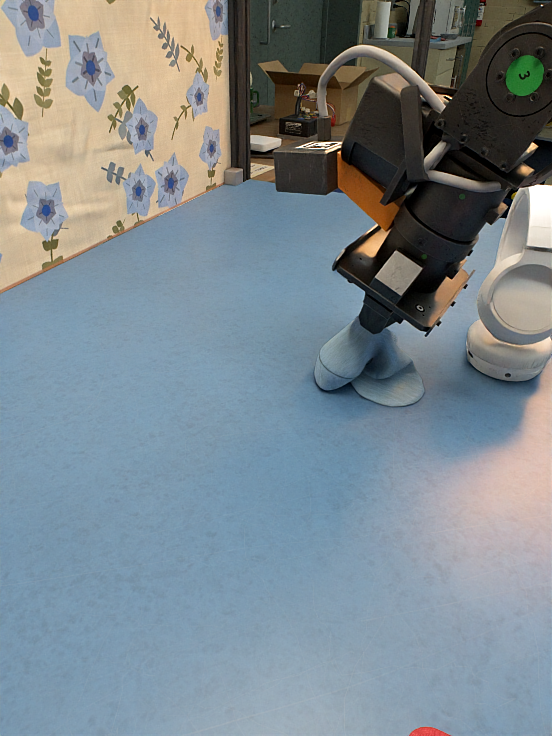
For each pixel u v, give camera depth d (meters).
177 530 0.380
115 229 0.835
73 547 0.366
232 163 1.093
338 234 0.869
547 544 0.377
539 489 0.420
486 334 0.545
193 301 0.666
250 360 0.561
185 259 0.773
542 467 0.440
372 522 0.390
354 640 0.317
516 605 0.338
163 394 0.509
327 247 0.822
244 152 1.074
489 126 0.334
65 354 0.562
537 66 0.306
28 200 0.677
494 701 0.290
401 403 0.503
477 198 0.370
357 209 0.976
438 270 0.415
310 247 0.821
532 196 0.497
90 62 0.709
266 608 0.333
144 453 0.443
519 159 0.347
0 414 0.480
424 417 0.490
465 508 0.402
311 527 0.385
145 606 0.332
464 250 0.402
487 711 0.286
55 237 0.731
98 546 0.367
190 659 0.306
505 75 0.316
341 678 0.299
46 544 0.367
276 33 3.404
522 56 0.308
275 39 3.412
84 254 0.780
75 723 0.277
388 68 4.074
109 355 0.562
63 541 0.370
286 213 0.949
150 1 0.778
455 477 0.429
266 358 0.564
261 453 0.446
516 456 0.450
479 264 0.782
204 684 0.295
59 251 0.744
